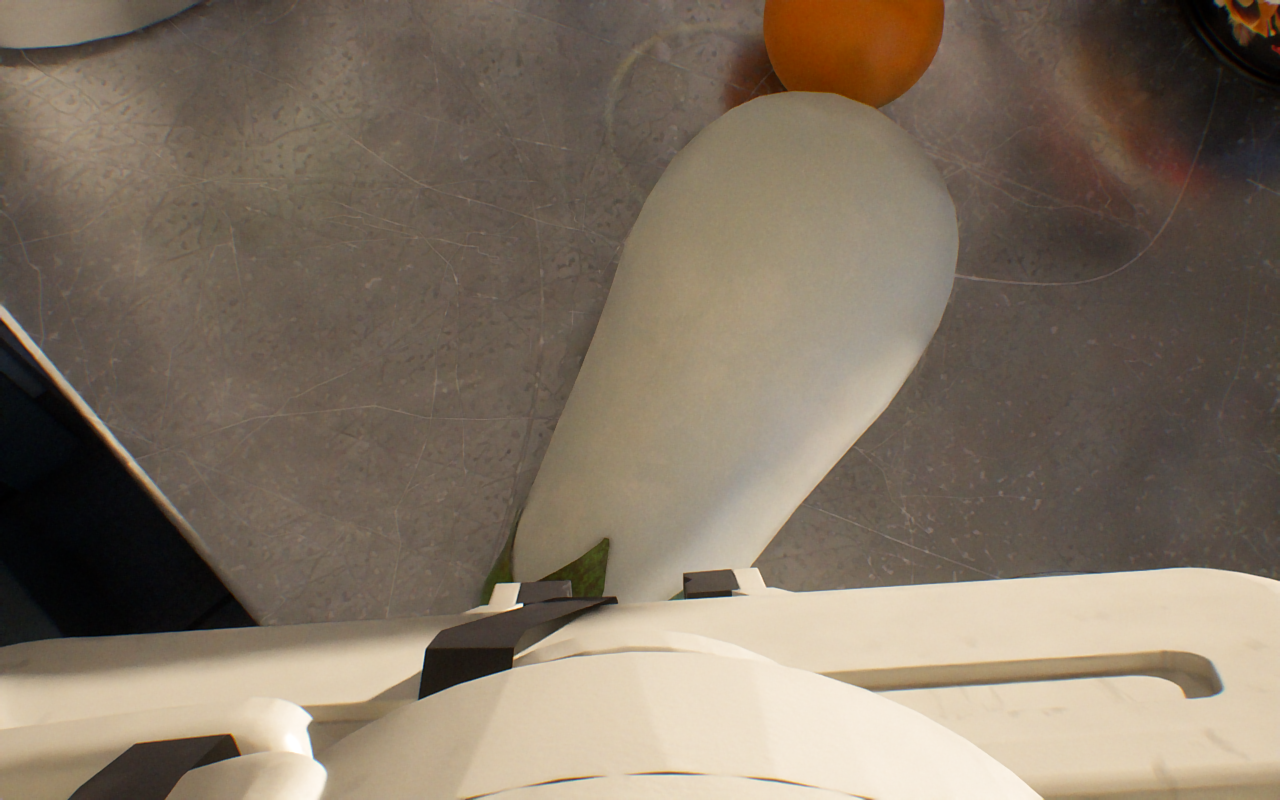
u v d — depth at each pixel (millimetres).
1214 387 366
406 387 326
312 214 333
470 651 134
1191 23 391
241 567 308
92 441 1175
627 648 133
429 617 194
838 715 87
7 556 869
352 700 161
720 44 365
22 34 318
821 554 334
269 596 308
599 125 353
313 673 172
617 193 349
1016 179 371
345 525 315
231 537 310
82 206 323
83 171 325
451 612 314
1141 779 129
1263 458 363
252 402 318
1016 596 186
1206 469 359
